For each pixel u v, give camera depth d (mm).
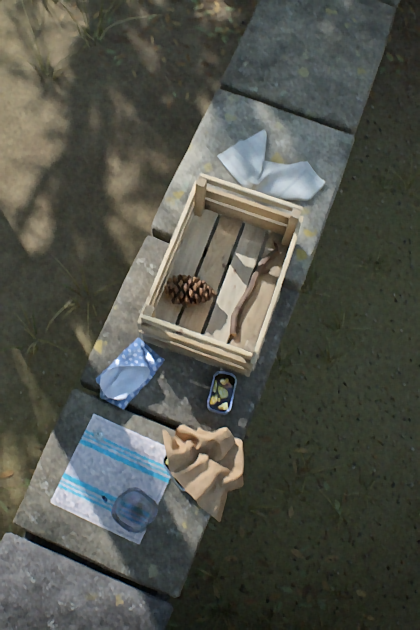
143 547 1760
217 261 2093
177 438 1880
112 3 3242
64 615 1681
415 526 2424
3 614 1678
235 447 1859
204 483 1798
